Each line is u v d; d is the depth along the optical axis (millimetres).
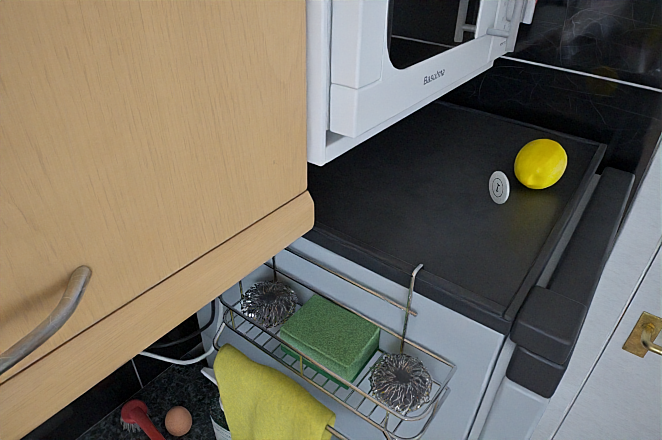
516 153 661
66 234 258
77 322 285
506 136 711
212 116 316
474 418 496
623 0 619
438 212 525
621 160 715
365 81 390
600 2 637
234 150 346
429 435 534
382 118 439
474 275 434
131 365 769
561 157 543
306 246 515
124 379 767
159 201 305
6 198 224
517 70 754
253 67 331
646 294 792
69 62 226
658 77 634
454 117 772
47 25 211
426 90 498
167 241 324
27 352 225
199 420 765
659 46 617
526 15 616
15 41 202
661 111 651
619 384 905
